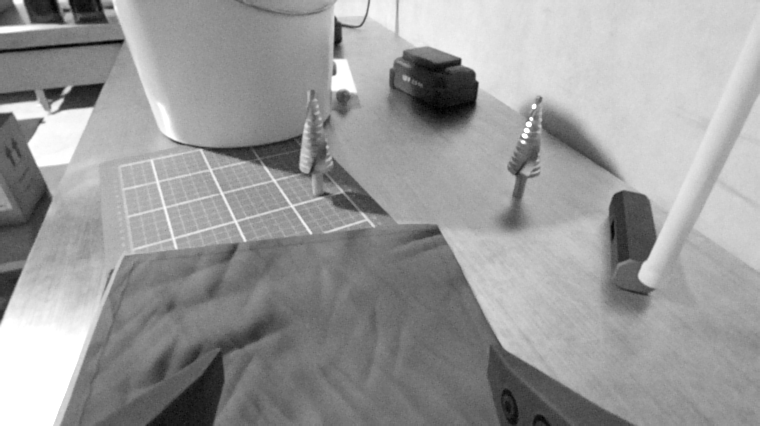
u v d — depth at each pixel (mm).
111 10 1197
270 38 430
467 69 611
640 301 316
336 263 332
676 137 405
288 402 242
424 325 289
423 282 320
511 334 289
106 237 354
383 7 1023
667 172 421
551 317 302
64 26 1040
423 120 571
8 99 2917
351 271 325
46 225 370
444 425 233
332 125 551
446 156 491
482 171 466
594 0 463
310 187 425
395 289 313
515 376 103
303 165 389
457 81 593
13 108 2791
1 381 248
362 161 476
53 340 273
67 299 302
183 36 410
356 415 237
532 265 345
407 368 262
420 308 301
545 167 477
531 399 96
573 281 332
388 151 497
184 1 390
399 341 278
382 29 981
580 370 267
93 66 1196
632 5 422
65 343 272
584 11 478
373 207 400
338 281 316
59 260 334
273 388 248
